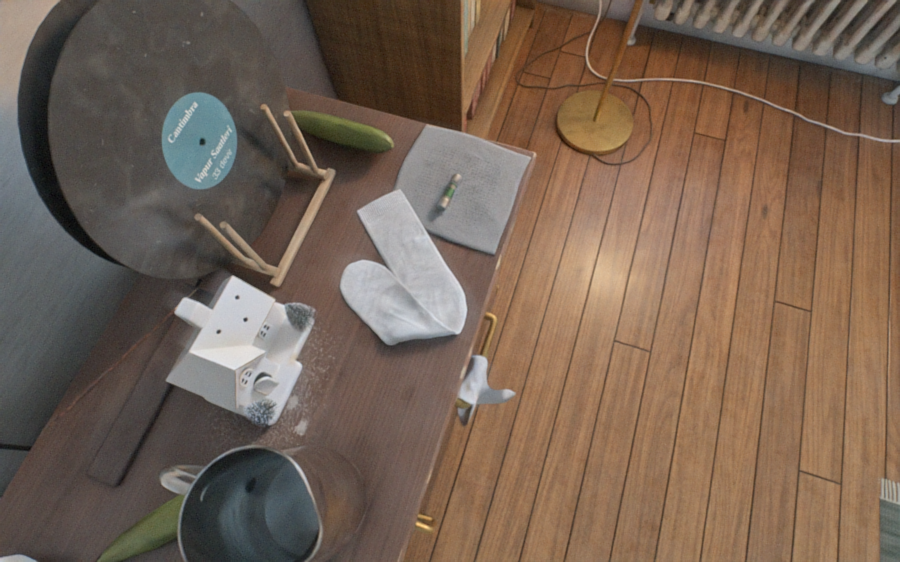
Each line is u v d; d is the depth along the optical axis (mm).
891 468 1183
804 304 1340
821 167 1498
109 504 528
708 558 1123
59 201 427
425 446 543
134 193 460
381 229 640
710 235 1423
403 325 581
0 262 541
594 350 1306
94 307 679
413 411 557
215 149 538
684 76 1640
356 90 1111
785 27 1447
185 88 484
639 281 1375
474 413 1253
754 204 1457
